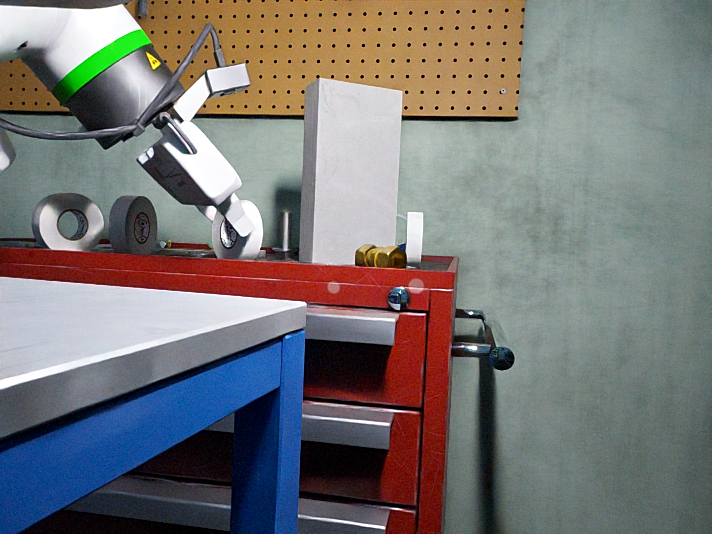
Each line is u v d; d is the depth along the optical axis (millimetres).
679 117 918
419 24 958
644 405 947
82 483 182
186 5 1027
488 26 939
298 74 998
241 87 603
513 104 937
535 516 987
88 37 511
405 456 551
